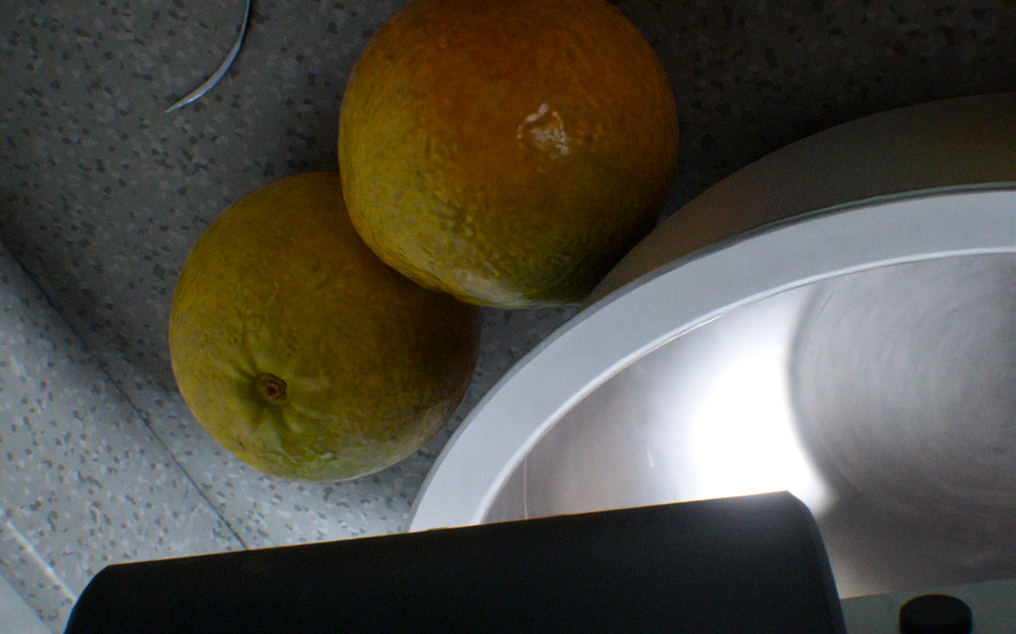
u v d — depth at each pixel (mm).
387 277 409
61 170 482
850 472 480
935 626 143
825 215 291
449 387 424
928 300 444
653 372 447
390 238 380
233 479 535
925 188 286
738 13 411
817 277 299
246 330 406
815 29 409
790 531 127
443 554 130
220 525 542
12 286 496
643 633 120
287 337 404
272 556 134
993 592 150
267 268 406
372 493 525
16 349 489
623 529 130
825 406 470
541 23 369
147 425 528
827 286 448
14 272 499
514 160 362
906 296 444
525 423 331
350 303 403
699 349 451
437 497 347
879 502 484
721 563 124
